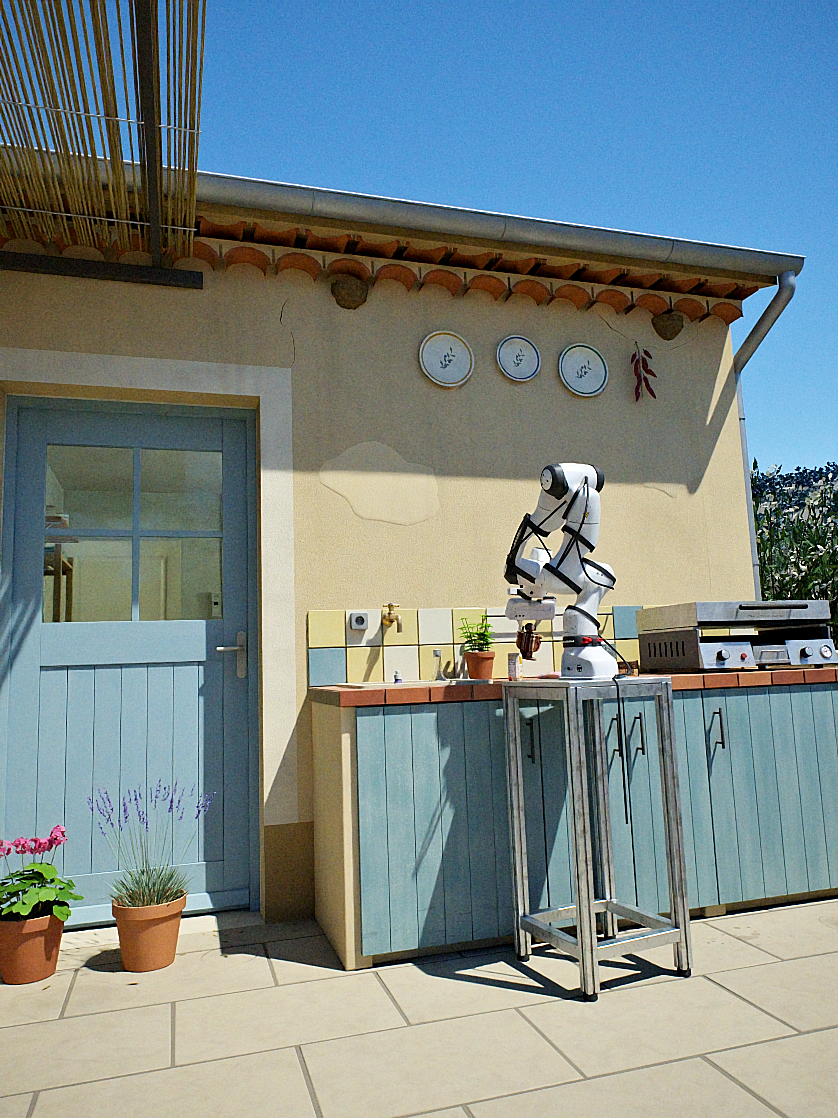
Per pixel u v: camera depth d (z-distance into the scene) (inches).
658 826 113.24
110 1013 89.53
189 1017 87.68
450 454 138.12
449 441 138.40
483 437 140.40
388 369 136.95
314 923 118.22
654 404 151.82
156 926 101.74
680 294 152.01
